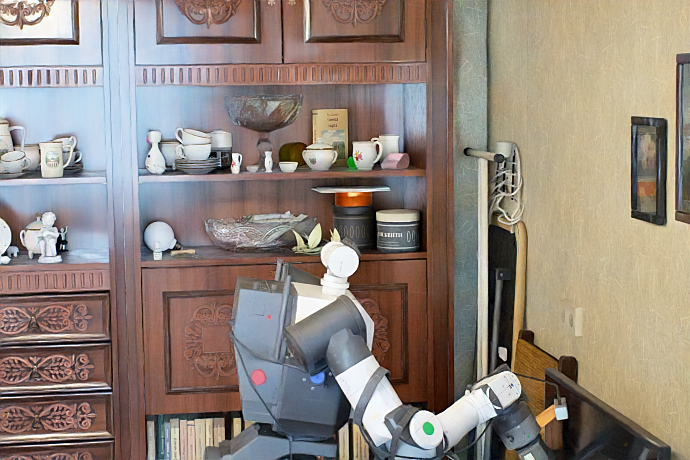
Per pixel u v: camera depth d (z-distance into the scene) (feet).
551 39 13.022
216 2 13.592
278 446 10.063
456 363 15.645
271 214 14.636
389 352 14.244
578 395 10.120
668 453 8.605
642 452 8.877
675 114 10.151
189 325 13.871
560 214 12.906
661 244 10.489
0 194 14.614
